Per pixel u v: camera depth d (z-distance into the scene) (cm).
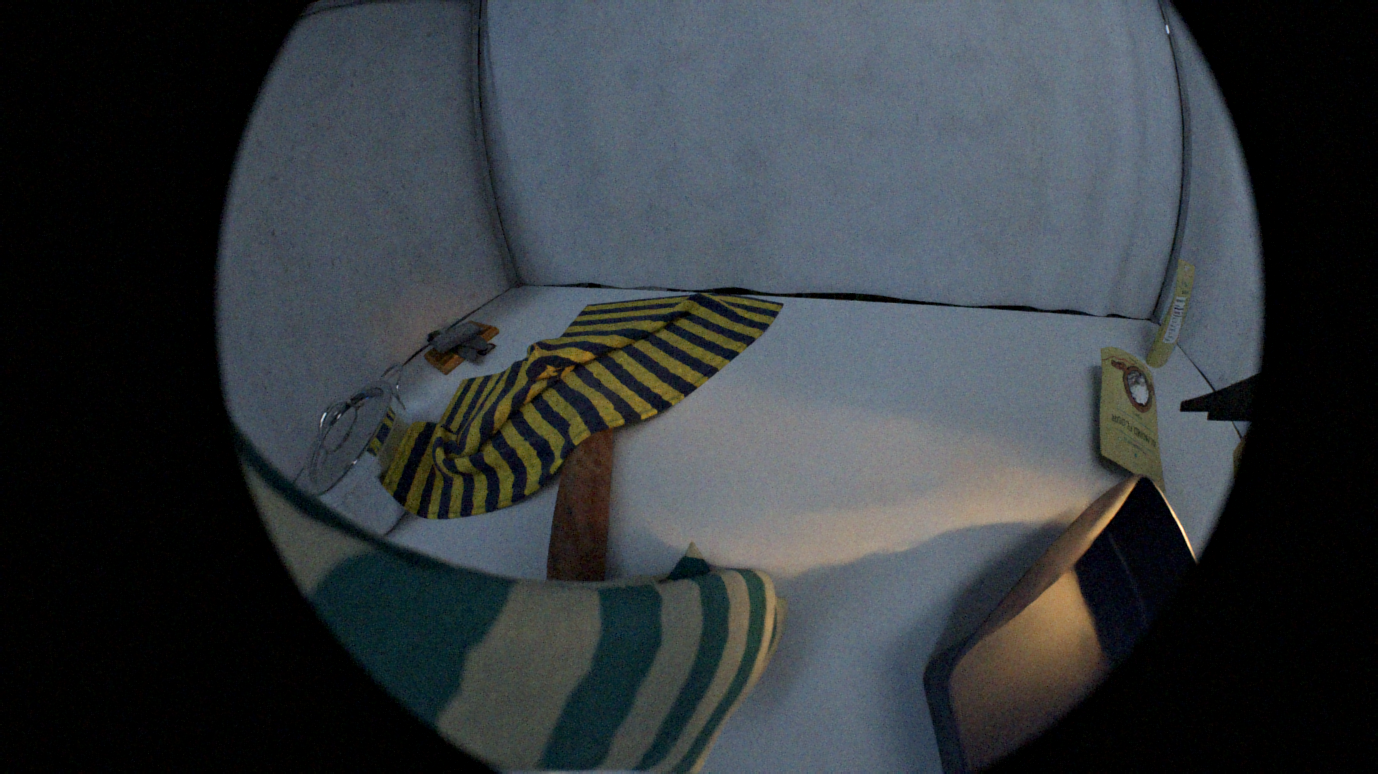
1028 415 23.7
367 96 19.4
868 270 52.0
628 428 31.3
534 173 59.9
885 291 52.4
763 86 40.6
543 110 52.1
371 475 11.8
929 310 46.8
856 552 17.4
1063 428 20.0
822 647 10.9
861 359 38.3
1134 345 23.8
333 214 20.6
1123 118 16.1
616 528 20.5
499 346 48.3
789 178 47.0
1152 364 17.6
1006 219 37.6
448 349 42.6
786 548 18.7
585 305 60.9
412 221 44.4
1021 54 23.1
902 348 39.1
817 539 19.0
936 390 31.1
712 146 48.9
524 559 16.0
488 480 22.5
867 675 8.1
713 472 26.0
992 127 31.3
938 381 32.3
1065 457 17.0
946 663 5.3
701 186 52.3
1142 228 22.8
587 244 66.6
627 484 24.8
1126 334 27.1
